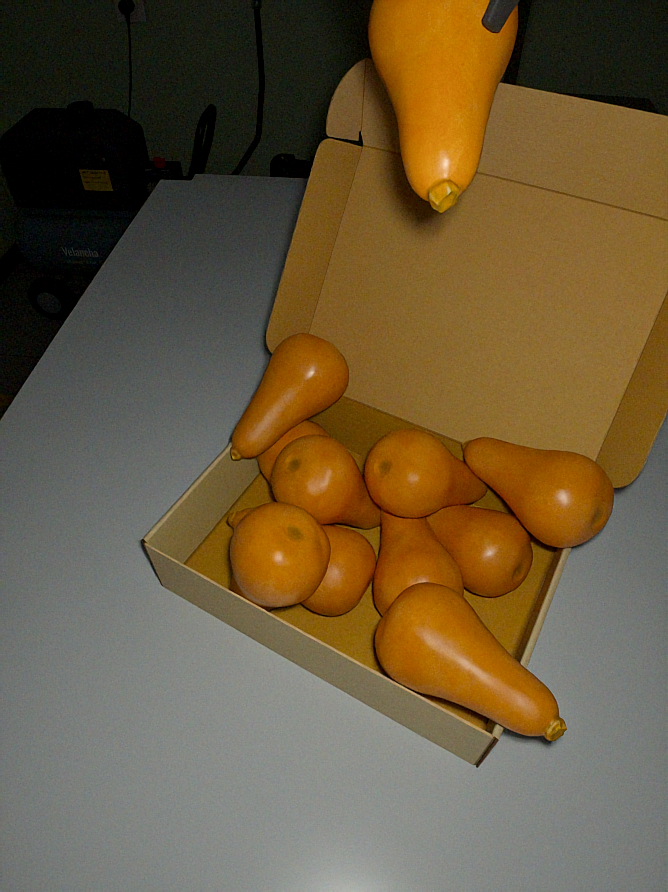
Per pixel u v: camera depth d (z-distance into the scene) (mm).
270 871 361
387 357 510
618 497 546
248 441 480
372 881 357
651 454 579
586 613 471
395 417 517
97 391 642
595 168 411
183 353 682
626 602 477
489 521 449
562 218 435
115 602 480
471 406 488
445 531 469
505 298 462
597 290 434
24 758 403
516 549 439
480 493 487
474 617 368
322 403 490
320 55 1675
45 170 1659
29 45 1731
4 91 1840
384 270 498
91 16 1658
